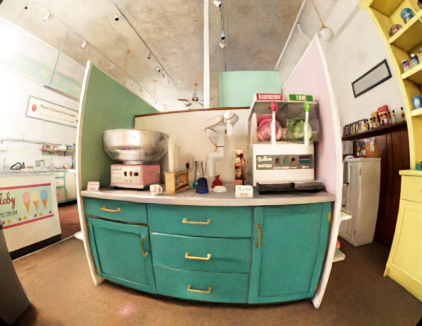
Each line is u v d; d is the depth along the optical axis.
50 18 1.472
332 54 1.996
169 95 6.323
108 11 1.956
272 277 0.768
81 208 0.918
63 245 1.348
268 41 3.149
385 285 0.580
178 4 2.141
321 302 0.724
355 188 1.368
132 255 0.880
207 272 0.814
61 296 0.644
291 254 0.759
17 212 0.906
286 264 0.760
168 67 4.289
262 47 3.397
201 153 1.511
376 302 0.489
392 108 1.063
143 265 0.870
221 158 1.377
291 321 0.641
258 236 0.742
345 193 1.540
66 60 2.907
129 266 0.884
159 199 0.835
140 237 0.873
